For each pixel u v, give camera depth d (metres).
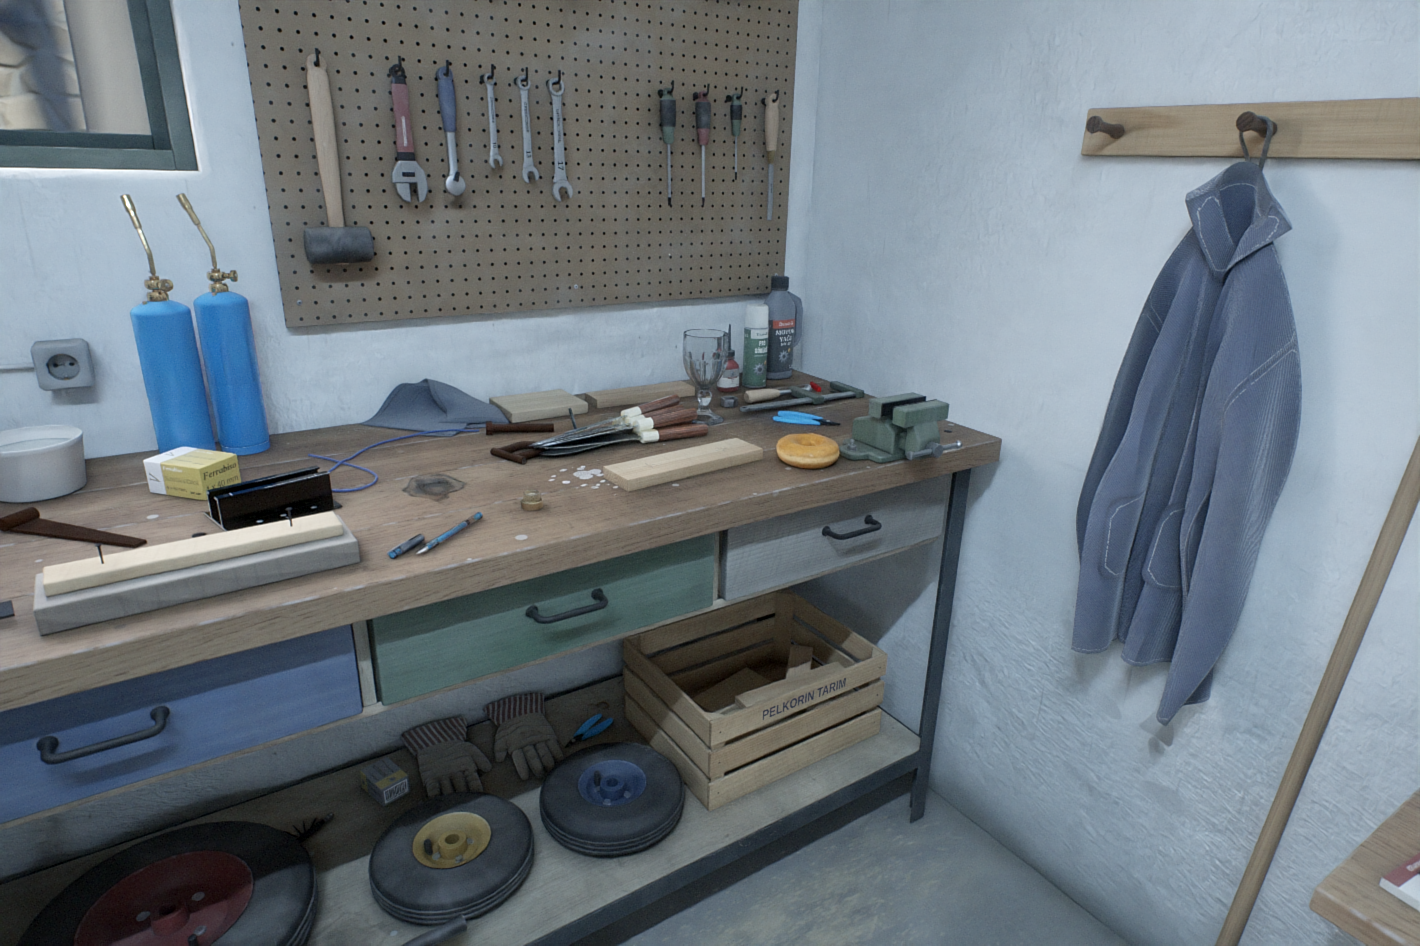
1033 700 1.657
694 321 1.869
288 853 1.357
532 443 1.401
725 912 1.606
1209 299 1.188
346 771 1.664
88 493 1.175
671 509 1.183
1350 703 1.192
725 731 1.548
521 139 1.518
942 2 1.557
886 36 1.680
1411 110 1.011
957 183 1.598
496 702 1.849
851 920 1.597
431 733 1.746
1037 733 1.663
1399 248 1.059
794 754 1.682
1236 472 1.161
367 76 1.353
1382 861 0.767
